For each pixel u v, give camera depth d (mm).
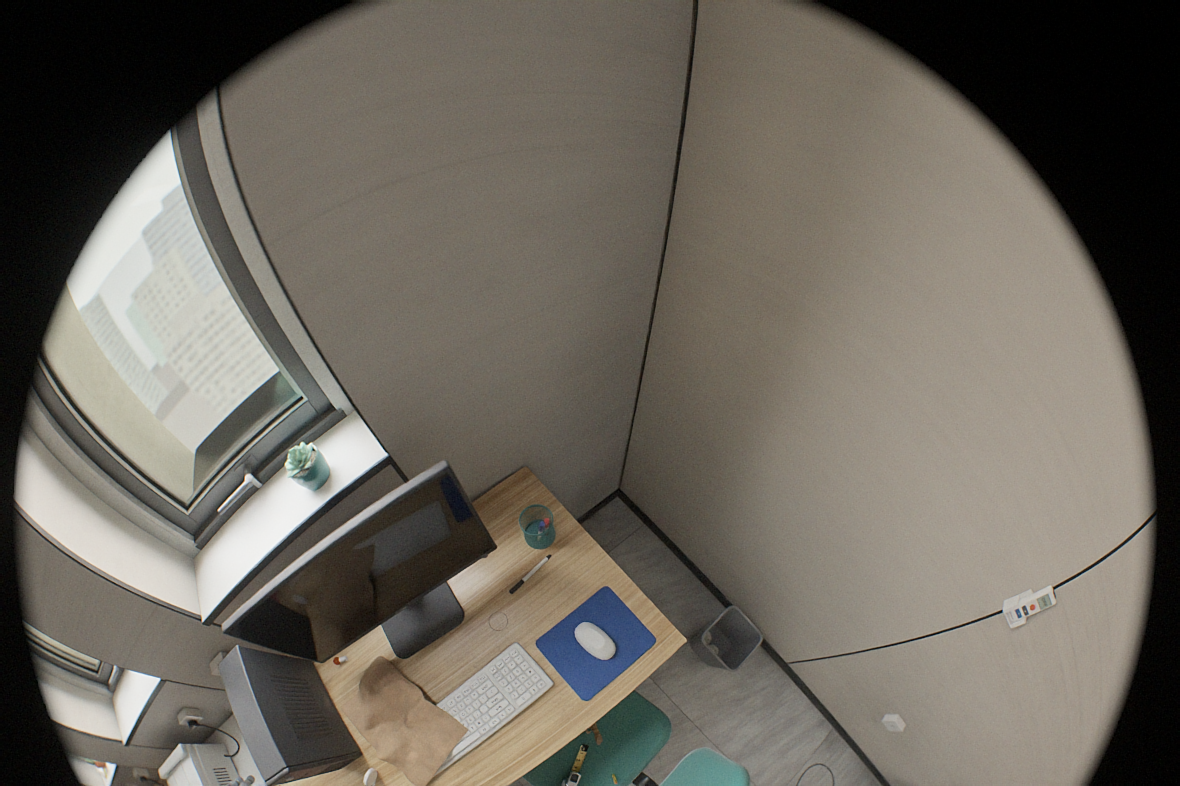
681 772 739
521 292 564
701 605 1582
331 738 583
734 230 512
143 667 302
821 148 244
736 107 270
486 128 258
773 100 212
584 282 636
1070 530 174
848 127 170
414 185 284
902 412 474
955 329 286
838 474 698
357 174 219
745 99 242
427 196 311
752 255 527
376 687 710
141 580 293
